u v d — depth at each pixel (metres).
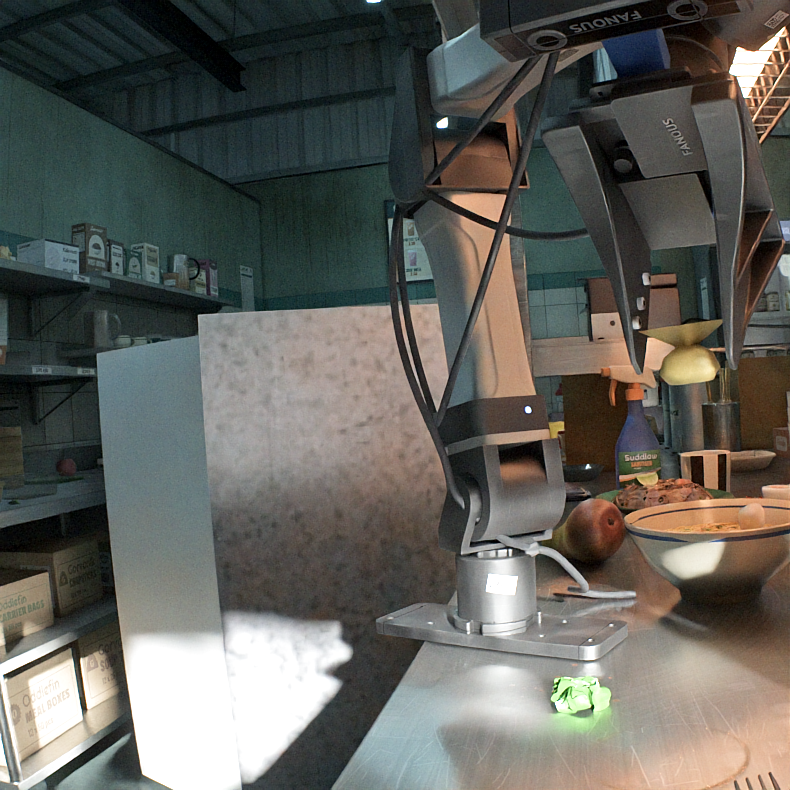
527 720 0.454
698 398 2.048
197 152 5.608
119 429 2.154
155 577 2.086
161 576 2.068
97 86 5.621
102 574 2.623
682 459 1.283
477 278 0.609
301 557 1.503
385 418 1.538
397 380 1.545
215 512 1.470
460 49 0.579
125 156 3.689
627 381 1.407
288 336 1.502
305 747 1.499
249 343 1.486
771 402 1.989
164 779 2.146
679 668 0.509
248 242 5.222
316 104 5.343
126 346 3.344
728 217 0.332
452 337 0.628
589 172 0.359
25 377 2.588
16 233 2.860
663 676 0.498
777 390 1.984
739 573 0.615
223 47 5.090
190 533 1.978
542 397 0.610
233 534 1.476
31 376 2.559
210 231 4.646
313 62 5.381
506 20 0.340
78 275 2.763
